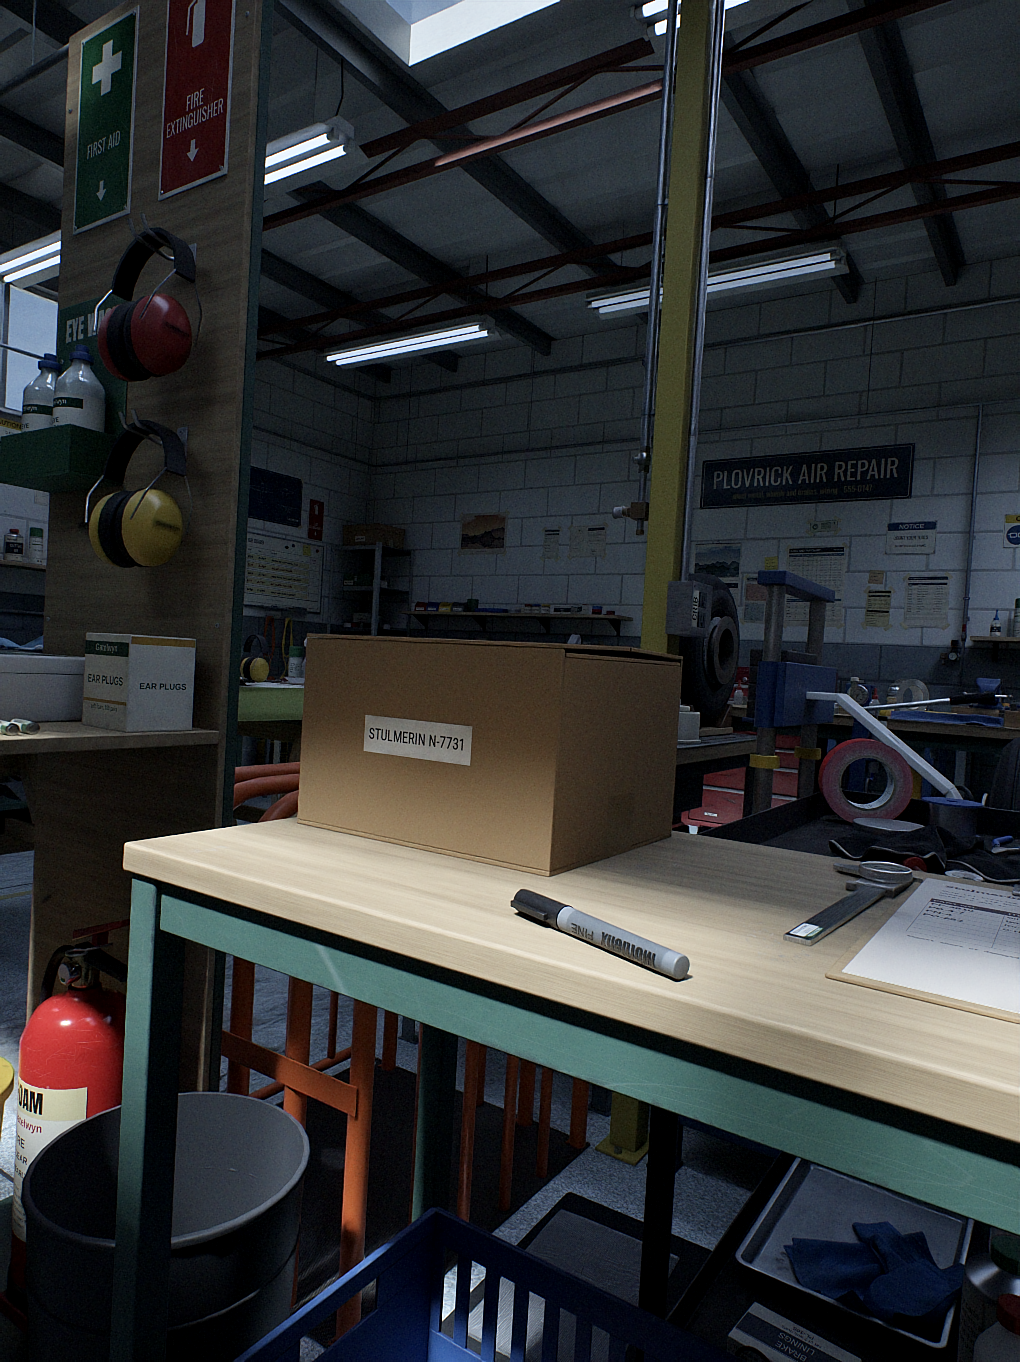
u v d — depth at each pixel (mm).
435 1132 958
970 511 4533
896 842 1016
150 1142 654
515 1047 472
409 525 6642
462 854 667
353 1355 818
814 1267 1111
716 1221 1557
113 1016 1132
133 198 1278
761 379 5149
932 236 4101
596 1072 444
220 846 661
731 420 5248
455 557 6396
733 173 3859
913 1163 362
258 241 1160
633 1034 433
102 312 1312
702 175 1711
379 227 4517
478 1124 1826
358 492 6764
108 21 1318
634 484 5601
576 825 653
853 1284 1078
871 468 4801
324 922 539
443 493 6462
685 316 1703
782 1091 392
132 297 1277
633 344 5614
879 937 510
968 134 3508
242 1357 710
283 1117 1040
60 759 1373
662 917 539
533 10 2951
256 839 693
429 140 3578
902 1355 982
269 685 3278
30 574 4731
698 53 1693
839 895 622
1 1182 1548
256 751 5897
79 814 1342
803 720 1927
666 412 1724
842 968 453
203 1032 1172
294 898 554
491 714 653
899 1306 1007
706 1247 1484
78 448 1225
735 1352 937
